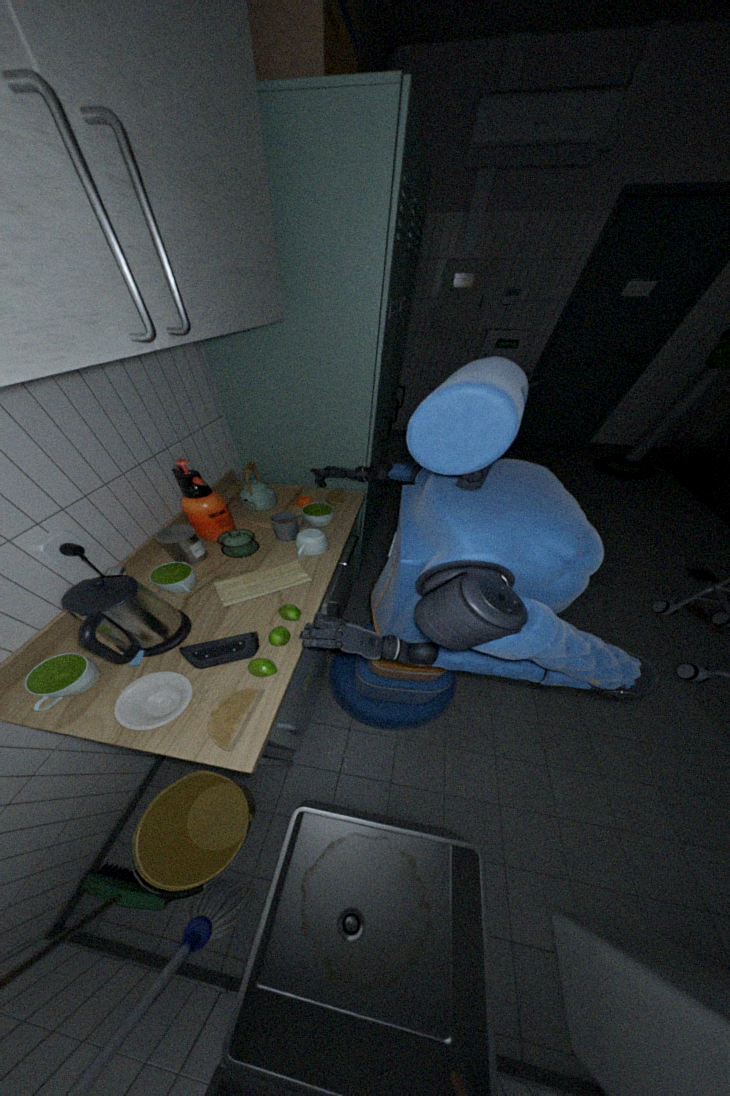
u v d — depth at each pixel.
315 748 1.279
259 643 0.706
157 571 0.788
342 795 1.163
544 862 1.033
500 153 1.999
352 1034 0.734
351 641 0.571
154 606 0.613
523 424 3.536
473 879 0.843
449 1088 0.649
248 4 0.509
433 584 0.400
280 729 0.774
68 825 0.859
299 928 0.894
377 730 1.332
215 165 0.448
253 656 0.682
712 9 1.567
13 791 0.690
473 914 0.802
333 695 1.386
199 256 0.457
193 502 0.836
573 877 1.007
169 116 0.368
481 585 0.351
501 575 0.383
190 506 0.841
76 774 0.847
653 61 1.746
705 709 1.408
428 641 0.592
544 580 0.402
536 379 2.456
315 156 0.600
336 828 1.058
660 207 2.152
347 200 0.639
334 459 1.184
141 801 1.145
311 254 0.716
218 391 1.033
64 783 0.815
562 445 3.679
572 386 3.141
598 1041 0.719
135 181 0.318
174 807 1.038
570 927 0.869
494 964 0.878
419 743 1.296
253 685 0.633
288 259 0.730
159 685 0.605
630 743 1.302
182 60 0.368
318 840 1.035
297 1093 0.591
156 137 0.359
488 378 0.305
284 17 0.513
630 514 2.592
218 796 1.155
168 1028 0.674
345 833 1.049
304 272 0.745
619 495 2.823
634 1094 0.625
